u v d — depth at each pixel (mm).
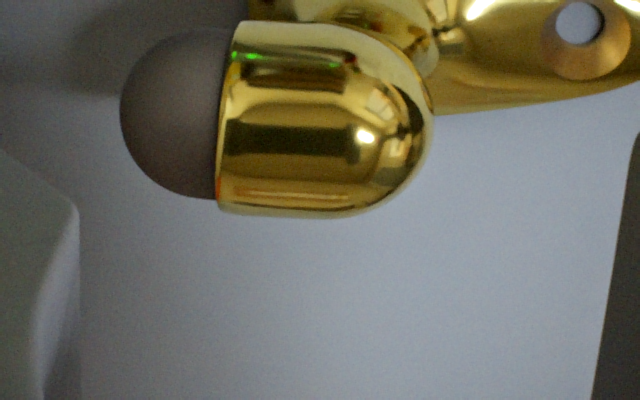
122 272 248
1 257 78
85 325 252
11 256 78
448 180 239
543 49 223
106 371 256
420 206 241
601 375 123
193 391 257
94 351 254
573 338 250
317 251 245
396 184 183
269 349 253
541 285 246
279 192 181
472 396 256
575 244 243
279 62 179
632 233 115
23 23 230
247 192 181
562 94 226
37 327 69
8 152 239
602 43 226
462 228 242
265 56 179
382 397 256
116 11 229
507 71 222
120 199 242
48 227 82
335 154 178
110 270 248
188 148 180
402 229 243
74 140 238
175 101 179
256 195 181
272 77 178
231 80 178
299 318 250
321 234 244
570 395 255
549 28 224
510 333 250
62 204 87
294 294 248
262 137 177
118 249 246
